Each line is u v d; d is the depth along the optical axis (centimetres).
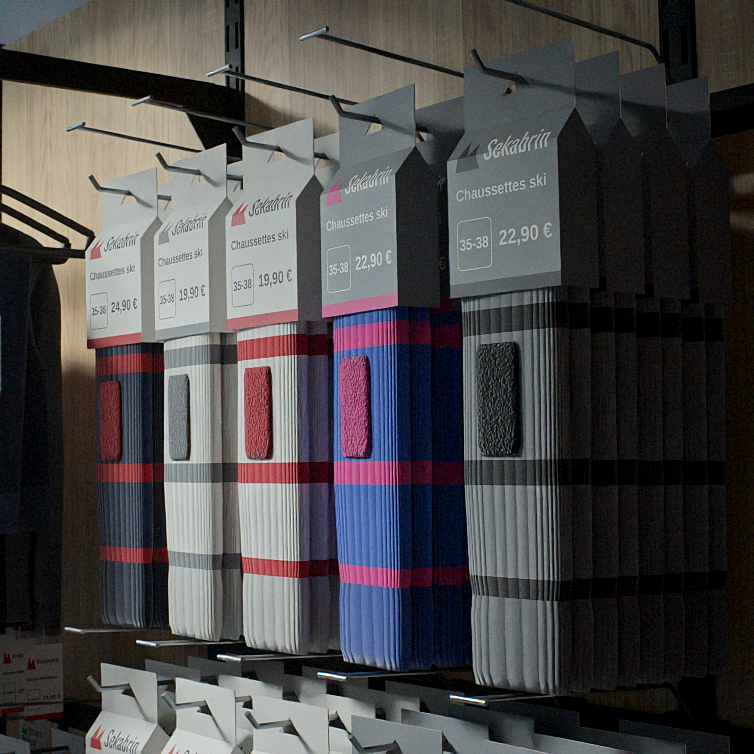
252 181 121.8
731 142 111.1
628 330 96.7
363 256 107.3
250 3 162.0
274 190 118.3
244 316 119.2
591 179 94.8
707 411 102.7
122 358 135.0
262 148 118.1
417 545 105.2
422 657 104.7
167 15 175.7
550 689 93.0
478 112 100.4
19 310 147.1
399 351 104.5
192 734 127.6
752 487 109.1
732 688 110.1
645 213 98.6
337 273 110.2
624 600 96.4
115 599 135.7
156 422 134.1
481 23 132.9
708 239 101.8
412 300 104.5
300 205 114.3
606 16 121.1
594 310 96.2
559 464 92.8
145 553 132.5
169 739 133.2
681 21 114.5
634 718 111.3
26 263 148.0
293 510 114.2
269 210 116.7
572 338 94.3
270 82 118.8
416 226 105.0
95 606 187.0
